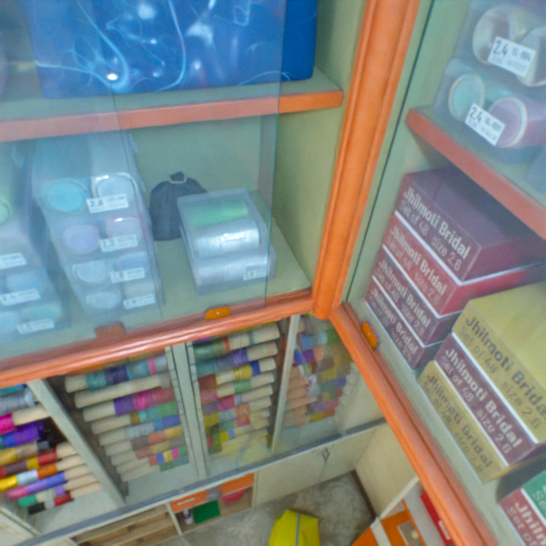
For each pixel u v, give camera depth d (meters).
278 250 0.966
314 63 0.670
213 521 2.515
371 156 0.596
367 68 0.512
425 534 1.605
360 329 0.829
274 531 2.469
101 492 1.871
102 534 2.004
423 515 1.651
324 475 2.634
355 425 2.135
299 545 2.250
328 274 0.771
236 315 0.820
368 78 0.518
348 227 0.688
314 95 0.588
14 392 1.151
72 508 1.820
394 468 2.227
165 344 0.784
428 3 0.479
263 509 2.665
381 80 0.515
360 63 0.521
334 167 0.678
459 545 0.579
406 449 0.669
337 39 0.588
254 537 2.554
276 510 2.665
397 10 0.460
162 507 2.091
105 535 2.121
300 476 2.462
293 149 0.830
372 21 0.483
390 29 0.473
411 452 0.657
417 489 1.655
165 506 2.094
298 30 0.558
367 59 0.507
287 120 0.829
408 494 1.667
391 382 0.738
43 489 1.541
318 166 0.735
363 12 0.517
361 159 0.595
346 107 0.603
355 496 2.749
